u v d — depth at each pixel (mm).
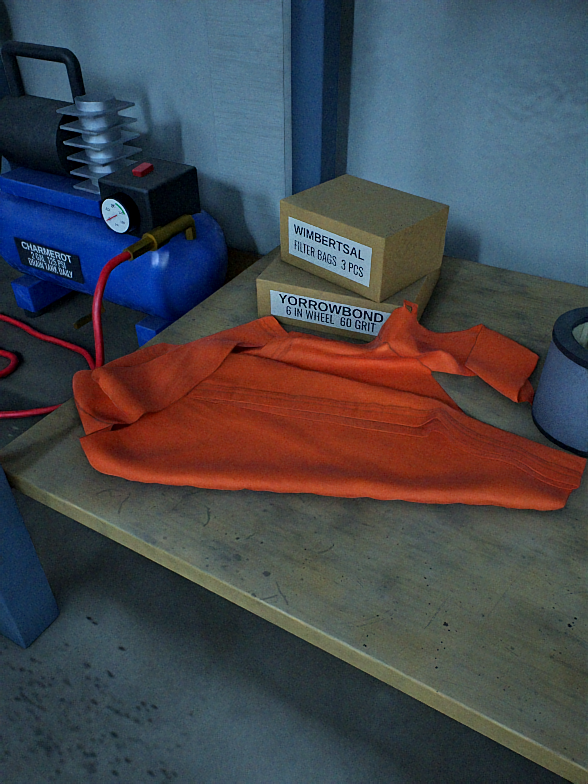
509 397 588
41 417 855
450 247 869
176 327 697
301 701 554
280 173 940
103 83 1015
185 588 644
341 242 635
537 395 562
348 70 809
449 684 382
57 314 1064
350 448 537
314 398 587
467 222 839
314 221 648
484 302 738
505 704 373
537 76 710
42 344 993
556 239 794
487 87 740
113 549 682
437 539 467
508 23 696
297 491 496
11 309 1077
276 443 542
